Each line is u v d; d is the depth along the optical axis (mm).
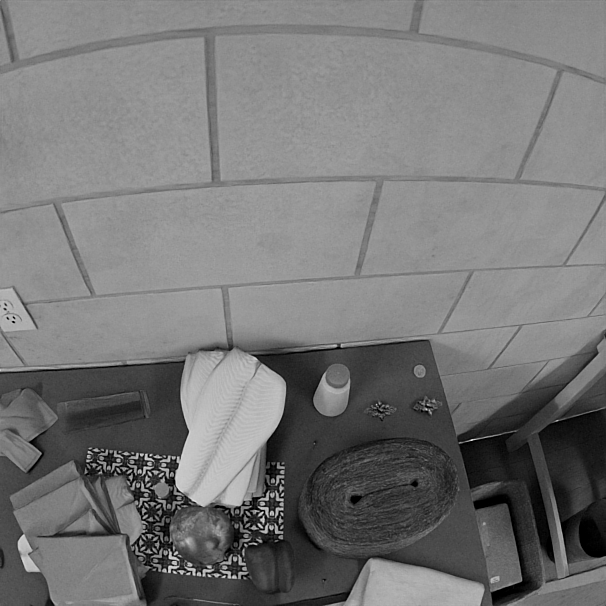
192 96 469
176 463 792
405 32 436
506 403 1416
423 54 457
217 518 697
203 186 580
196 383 798
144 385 868
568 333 1078
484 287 850
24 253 609
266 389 792
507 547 1343
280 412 785
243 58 441
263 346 907
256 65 450
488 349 1068
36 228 576
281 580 646
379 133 545
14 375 849
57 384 850
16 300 680
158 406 848
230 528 704
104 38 388
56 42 374
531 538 1327
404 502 689
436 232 707
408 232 699
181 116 487
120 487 746
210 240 656
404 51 453
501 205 673
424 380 918
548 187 649
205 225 631
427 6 406
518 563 1311
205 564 674
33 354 820
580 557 1238
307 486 695
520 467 1638
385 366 929
